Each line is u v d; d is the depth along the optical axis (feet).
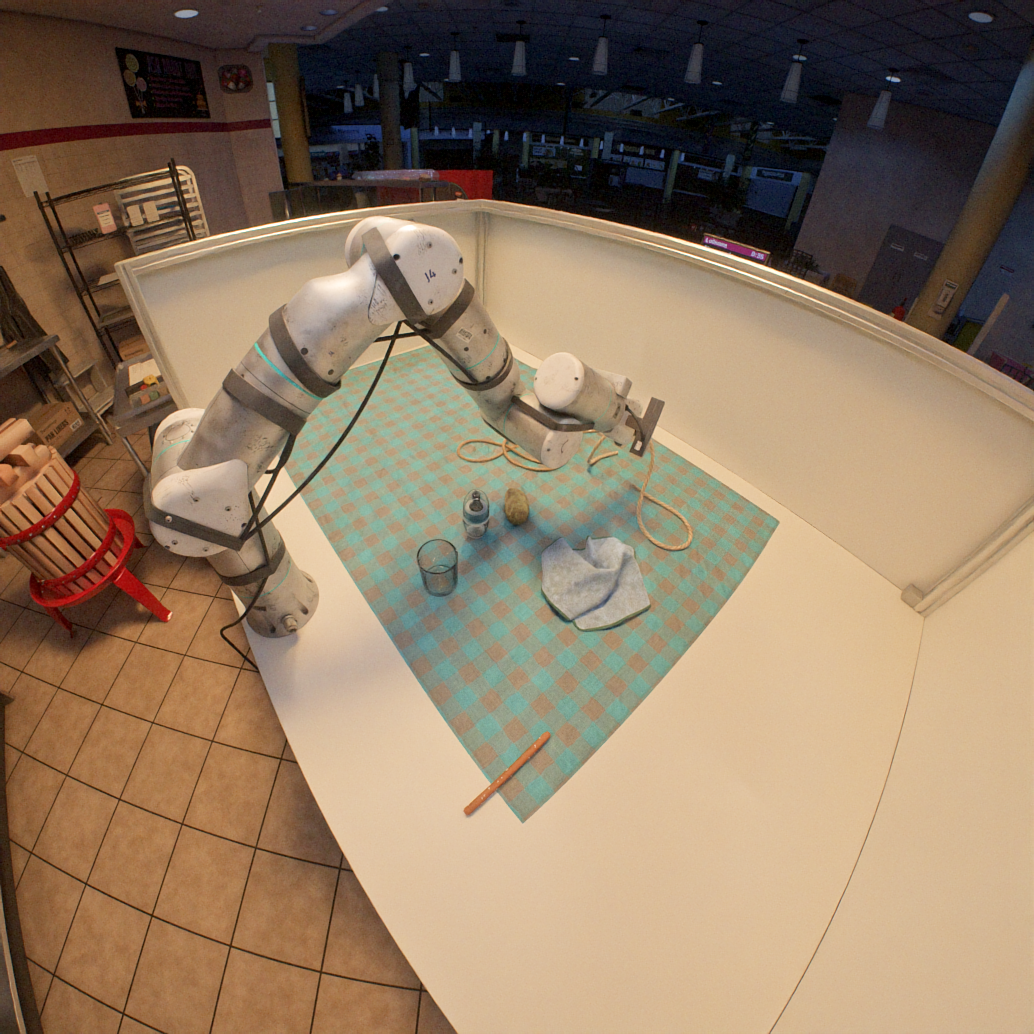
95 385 8.388
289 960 2.470
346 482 3.264
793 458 2.997
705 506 3.194
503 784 1.741
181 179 7.895
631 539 2.916
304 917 2.770
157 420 3.937
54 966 1.861
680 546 2.833
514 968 1.166
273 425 1.344
